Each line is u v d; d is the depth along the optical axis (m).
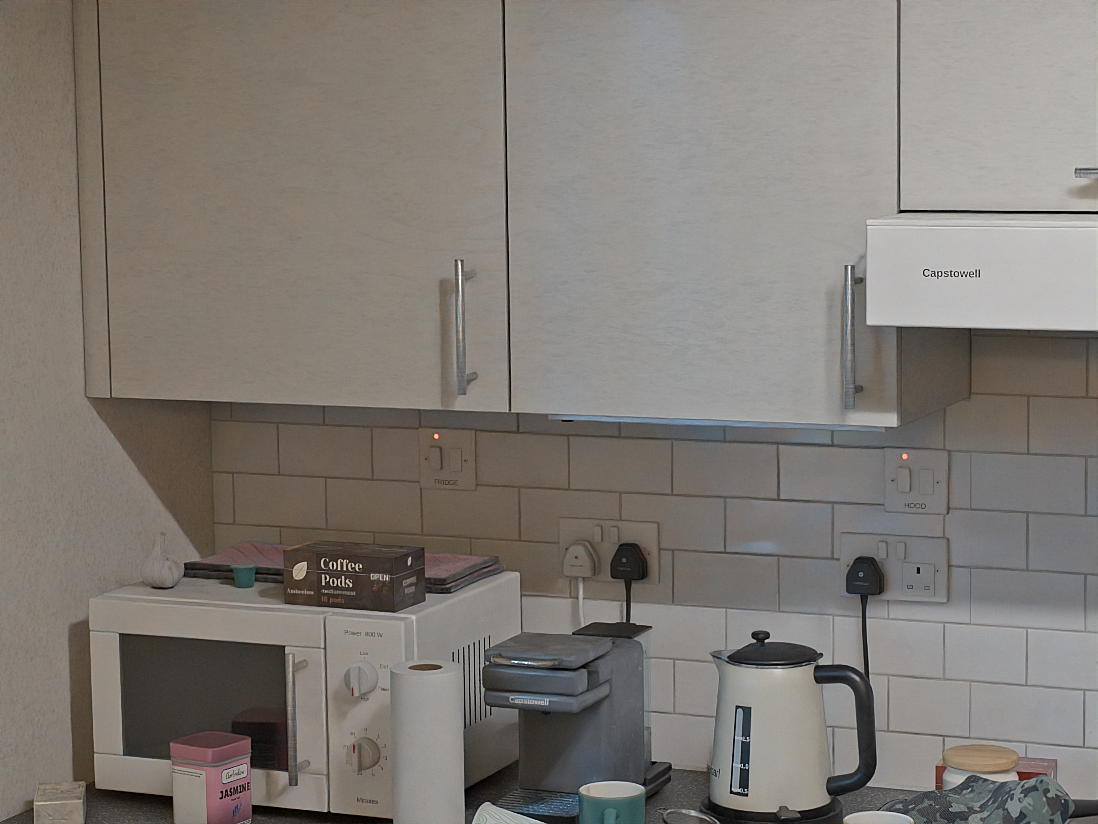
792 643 3.557
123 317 3.717
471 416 3.891
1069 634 3.591
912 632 3.674
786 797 3.473
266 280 3.624
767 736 3.472
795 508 3.718
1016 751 3.637
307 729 3.571
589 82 3.414
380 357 3.572
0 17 3.548
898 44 3.263
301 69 3.568
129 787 3.689
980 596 3.632
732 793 3.492
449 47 3.483
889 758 3.707
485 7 3.457
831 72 3.291
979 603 3.633
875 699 3.705
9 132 3.575
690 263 3.390
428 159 3.512
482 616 3.710
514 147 3.464
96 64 3.687
